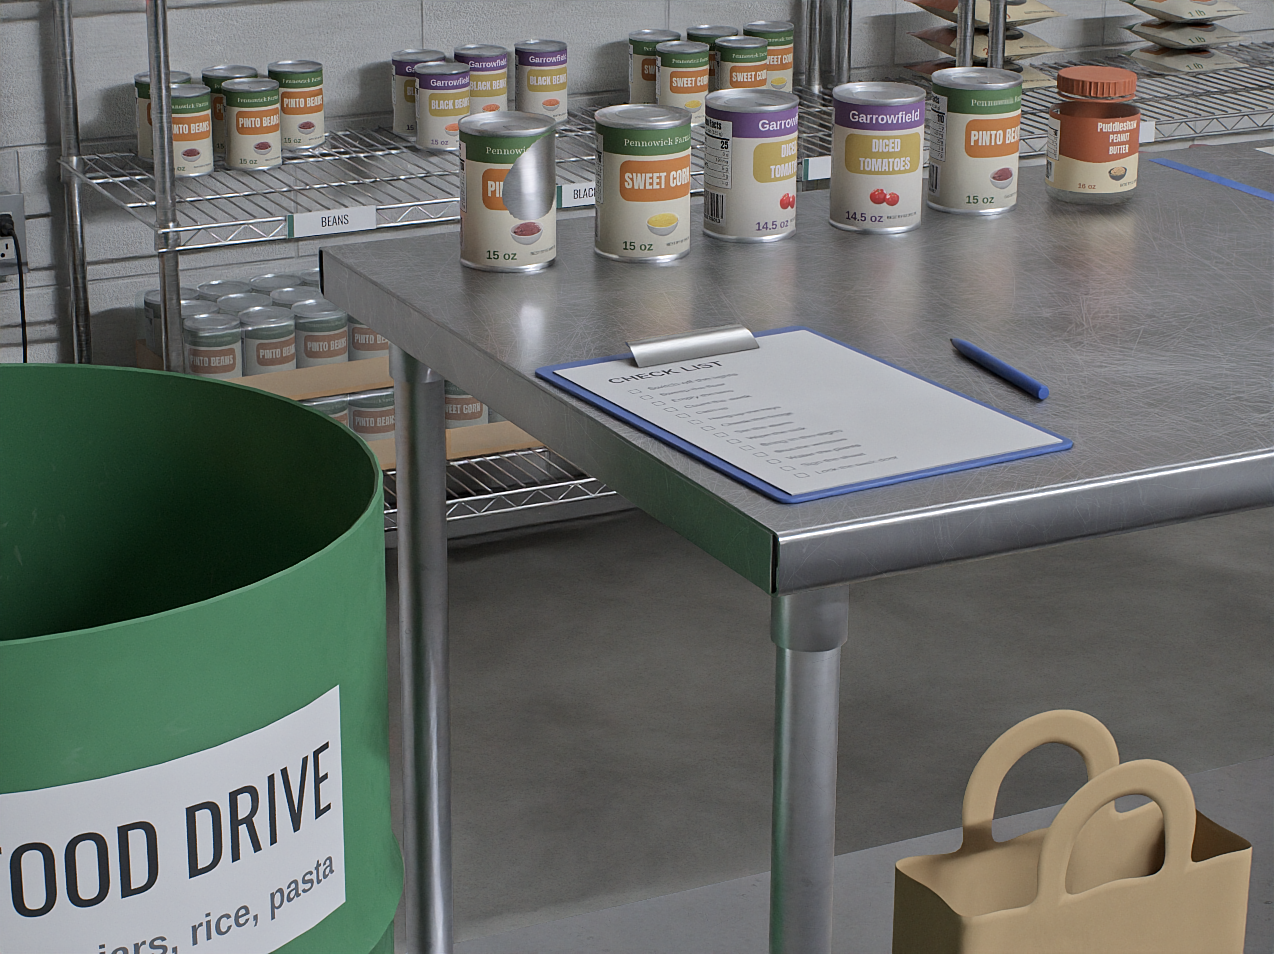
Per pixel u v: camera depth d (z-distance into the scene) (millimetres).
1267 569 4144
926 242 2345
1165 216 2434
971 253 2311
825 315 2133
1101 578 4105
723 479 1776
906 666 3792
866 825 3337
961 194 2430
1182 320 2126
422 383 2309
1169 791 2129
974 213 2433
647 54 4215
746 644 3861
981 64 4360
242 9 4040
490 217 2233
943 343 2065
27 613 2164
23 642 1595
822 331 2092
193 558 2123
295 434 2024
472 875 3210
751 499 1741
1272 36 4889
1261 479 1840
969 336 2082
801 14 4455
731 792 3420
